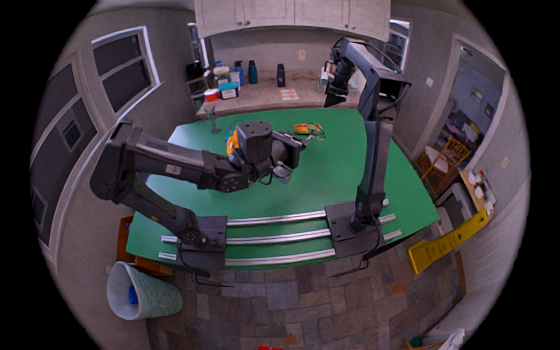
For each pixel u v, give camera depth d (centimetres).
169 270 104.8
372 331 67.7
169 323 71.1
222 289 103.3
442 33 52.0
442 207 119.4
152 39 103.0
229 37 108.9
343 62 40.2
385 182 61.3
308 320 85.5
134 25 58.4
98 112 60.6
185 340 62.7
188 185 64.2
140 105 119.8
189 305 89.1
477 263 46.5
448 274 76.2
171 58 161.2
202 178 26.2
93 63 32.9
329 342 69.0
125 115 95.3
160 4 72.2
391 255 112.4
